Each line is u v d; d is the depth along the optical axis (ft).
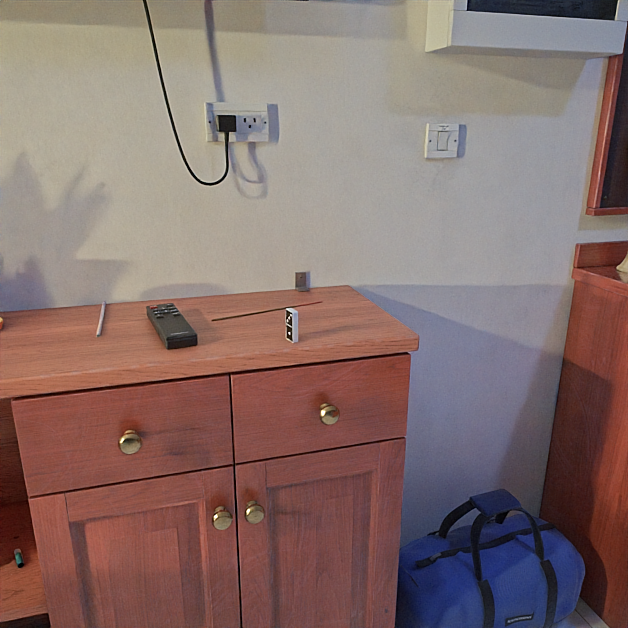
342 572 3.385
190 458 2.866
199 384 2.760
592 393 4.527
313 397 2.965
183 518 2.974
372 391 3.059
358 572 3.437
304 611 3.391
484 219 4.225
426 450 4.722
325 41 3.525
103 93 3.262
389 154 3.862
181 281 3.715
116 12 3.161
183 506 2.967
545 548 4.327
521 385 4.806
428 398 4.568
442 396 4.603
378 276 4.114
